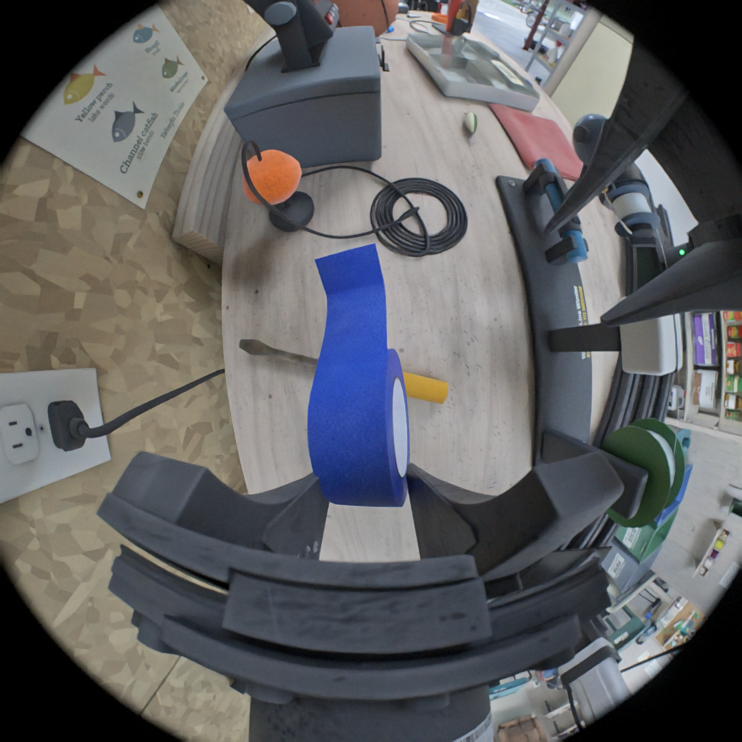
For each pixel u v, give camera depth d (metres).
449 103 0.222
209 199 0.200
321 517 0.104
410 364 0.238
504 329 0.233
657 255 0.171
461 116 0.222
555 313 0.217
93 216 0.081
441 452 0.239
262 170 0.144
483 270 0.231
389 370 0.116
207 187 0.192
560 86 0.584
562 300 0.216
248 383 0.245
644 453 0.097
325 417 0.103
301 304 0.240
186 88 0.108
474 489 0.239
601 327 0.139
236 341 0.244
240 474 0.294
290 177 0.159
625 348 0.115
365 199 0.234
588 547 0.204
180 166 0.167
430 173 0.229
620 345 0.121
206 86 0.139
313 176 0.235
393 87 0.224
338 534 0.247
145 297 0.160
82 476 0.075
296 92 0.118
